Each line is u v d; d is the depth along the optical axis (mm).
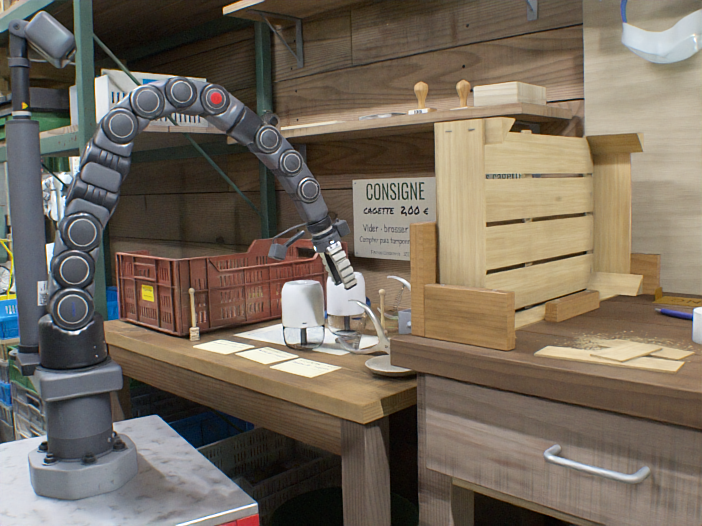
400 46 1716
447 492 952
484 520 1663
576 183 1246
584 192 1271
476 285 918
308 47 1953
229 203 2292
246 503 952
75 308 978
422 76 1677
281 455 1970
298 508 1468
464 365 877
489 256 1047
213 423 2138
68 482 963
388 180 1780
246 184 2219
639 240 1303
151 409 2116
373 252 1841
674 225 1252
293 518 1455
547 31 1430
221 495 979
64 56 1045
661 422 716
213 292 1514
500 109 1292
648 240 1291
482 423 884
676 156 1238
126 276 1634
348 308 1416
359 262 1890
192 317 1439
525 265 1132
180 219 2519
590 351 837
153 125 1779
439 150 940
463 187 918
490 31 1528
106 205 1009
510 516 1608
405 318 1436
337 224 1217
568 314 1053
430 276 962
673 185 1247
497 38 1519
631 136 1208
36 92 1898
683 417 683
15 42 1031
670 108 1237
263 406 1196
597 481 774
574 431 791
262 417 1202
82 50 1626
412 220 1735
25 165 1039
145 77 1846
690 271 1239
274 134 1131
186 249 2511
